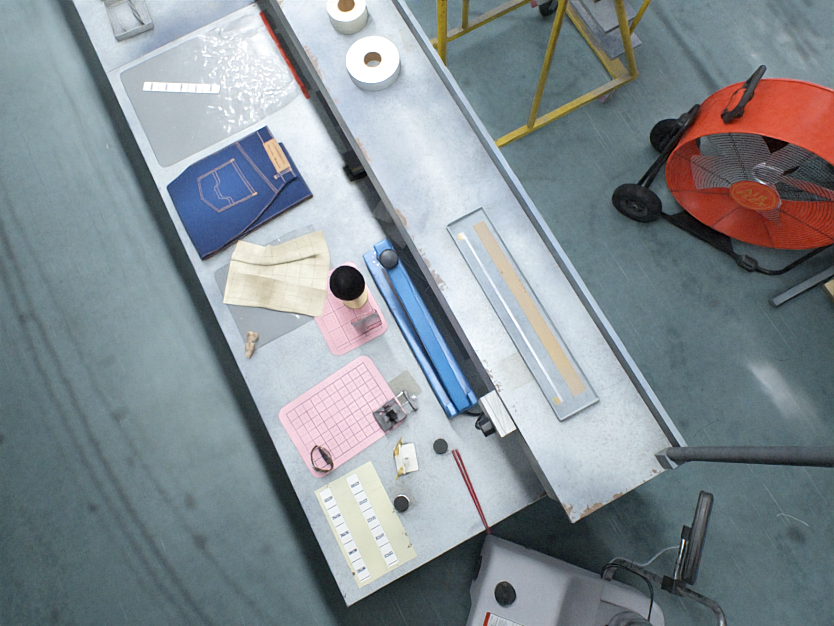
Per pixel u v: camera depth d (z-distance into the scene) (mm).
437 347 1437
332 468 1527
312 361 1614
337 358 1612
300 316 1646
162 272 2557
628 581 2167
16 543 2312
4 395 2460
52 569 2282
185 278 2545
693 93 2633
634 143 2589
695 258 2449
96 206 2651
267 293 1665
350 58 1284
